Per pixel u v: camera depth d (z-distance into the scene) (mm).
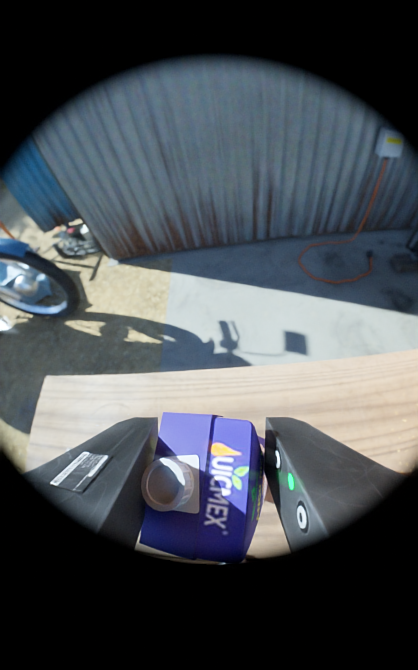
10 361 1236
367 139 916
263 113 850
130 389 251
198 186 1151
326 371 231
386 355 229
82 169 1020
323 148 969
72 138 898
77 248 1747
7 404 1078
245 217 1314
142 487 63
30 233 2073
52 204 1760
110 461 59
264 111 842
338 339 1036
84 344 1228
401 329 1010
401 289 1129
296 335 1080
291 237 1452
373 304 1107
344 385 221
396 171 1033
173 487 61
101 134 902
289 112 852
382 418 197
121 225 1335
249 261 1392
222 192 1163
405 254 1181
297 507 50
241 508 60
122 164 1020
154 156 1000
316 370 234
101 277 1513
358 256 1295
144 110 837
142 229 1358
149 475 65
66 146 916
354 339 1024
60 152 937
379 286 1160
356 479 50
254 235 1423
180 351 1120
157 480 64
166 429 78
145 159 1020
